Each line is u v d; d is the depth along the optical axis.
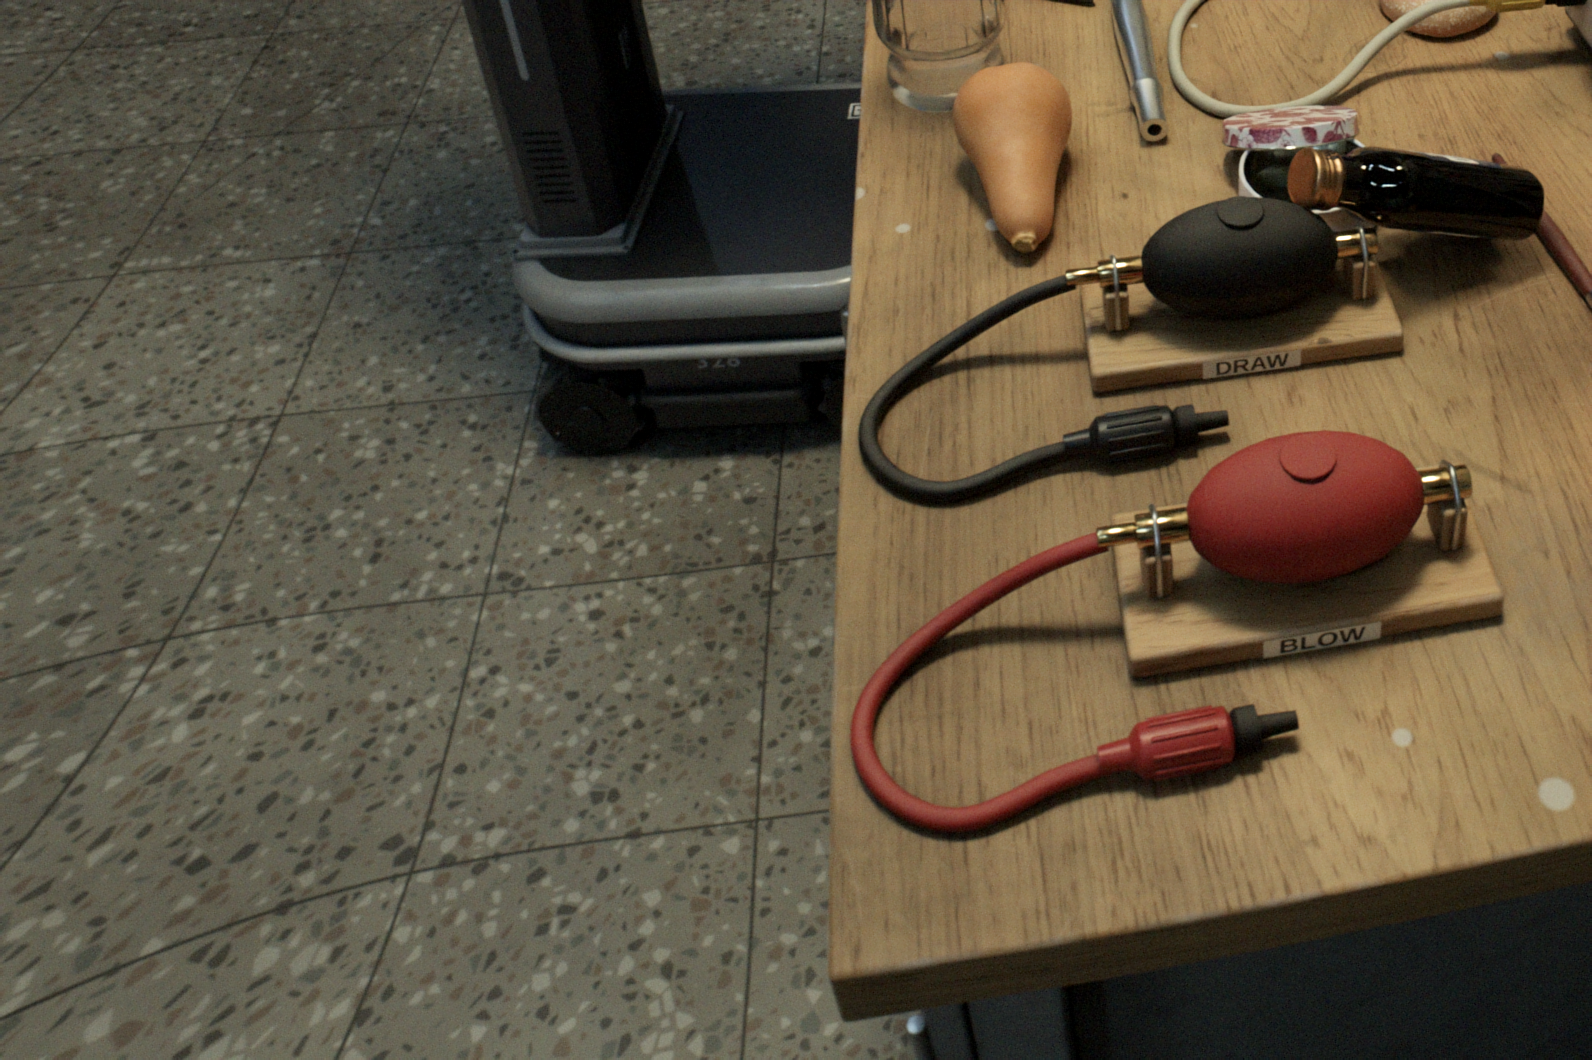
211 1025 1.217
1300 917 0.549
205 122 2.206
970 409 0.740
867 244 0.841
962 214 0.865
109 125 2.189
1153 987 0.679
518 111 1.544
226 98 2.260
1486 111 0.971
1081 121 0.945
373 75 2.330
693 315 1.606
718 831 1.342
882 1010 0.526
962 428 0.730
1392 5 1.049
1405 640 0.639
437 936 1.251
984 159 0.849
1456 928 0.710
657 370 1.656
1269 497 0.615
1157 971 0.672
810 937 1.265
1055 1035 0.619
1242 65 1.006
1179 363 0.753
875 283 0.814
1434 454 0.726
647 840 1.329
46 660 1.471
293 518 1.607
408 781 1.362
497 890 1.283
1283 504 0.614
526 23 1.493
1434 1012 0.754
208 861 1.309
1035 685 0.614
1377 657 0.632
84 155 2.127
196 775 1.369
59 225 1.998
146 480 1.643
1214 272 0.745
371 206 2.063
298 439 1.701
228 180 2.093
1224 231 0.750
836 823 0.558
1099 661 0.625
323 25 2.444
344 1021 1.207
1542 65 1.019
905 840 0.555
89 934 1.278
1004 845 0.555
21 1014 1.246
